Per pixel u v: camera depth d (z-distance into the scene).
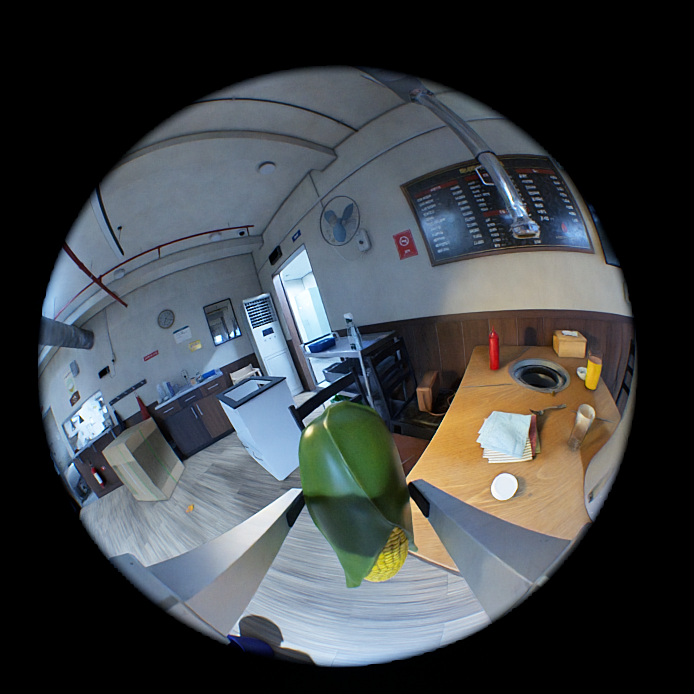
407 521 0.069
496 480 0.240
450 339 1.123
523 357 0.614
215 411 2.191
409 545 0.072
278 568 0.561
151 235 0.868
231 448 1.979
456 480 0.311
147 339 1.738
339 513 0.067
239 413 1.087
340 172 0.999
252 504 1.097
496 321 0.823
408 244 1.030
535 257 0.450
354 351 1.166
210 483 1.365
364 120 0.466
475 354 0.865
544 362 0.494
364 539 0.061
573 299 0.327
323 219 1.410
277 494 1.185
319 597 0.371
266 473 1.451
